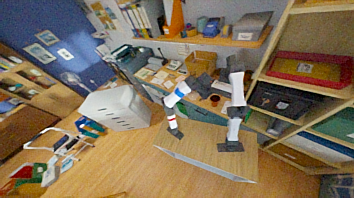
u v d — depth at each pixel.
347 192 0.786
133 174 1.635
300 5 0.437
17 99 2.451
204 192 1.297
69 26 2.606
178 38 1.052
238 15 0.832
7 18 2.007
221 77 0.719
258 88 0.812
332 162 0.887
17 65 2.128
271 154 1.309
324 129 0.730
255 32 0.651
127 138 2.069
